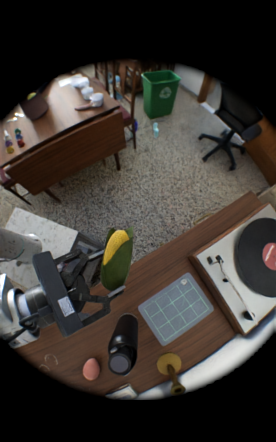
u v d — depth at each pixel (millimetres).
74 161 1131
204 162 1689
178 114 1906
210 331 515
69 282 263
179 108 1941
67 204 1591
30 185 1084
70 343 515
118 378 478
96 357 501
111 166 1700
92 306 550
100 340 517
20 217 795
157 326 525
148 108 1768
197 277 568
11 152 861
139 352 504
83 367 490
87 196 1609
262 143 1467
